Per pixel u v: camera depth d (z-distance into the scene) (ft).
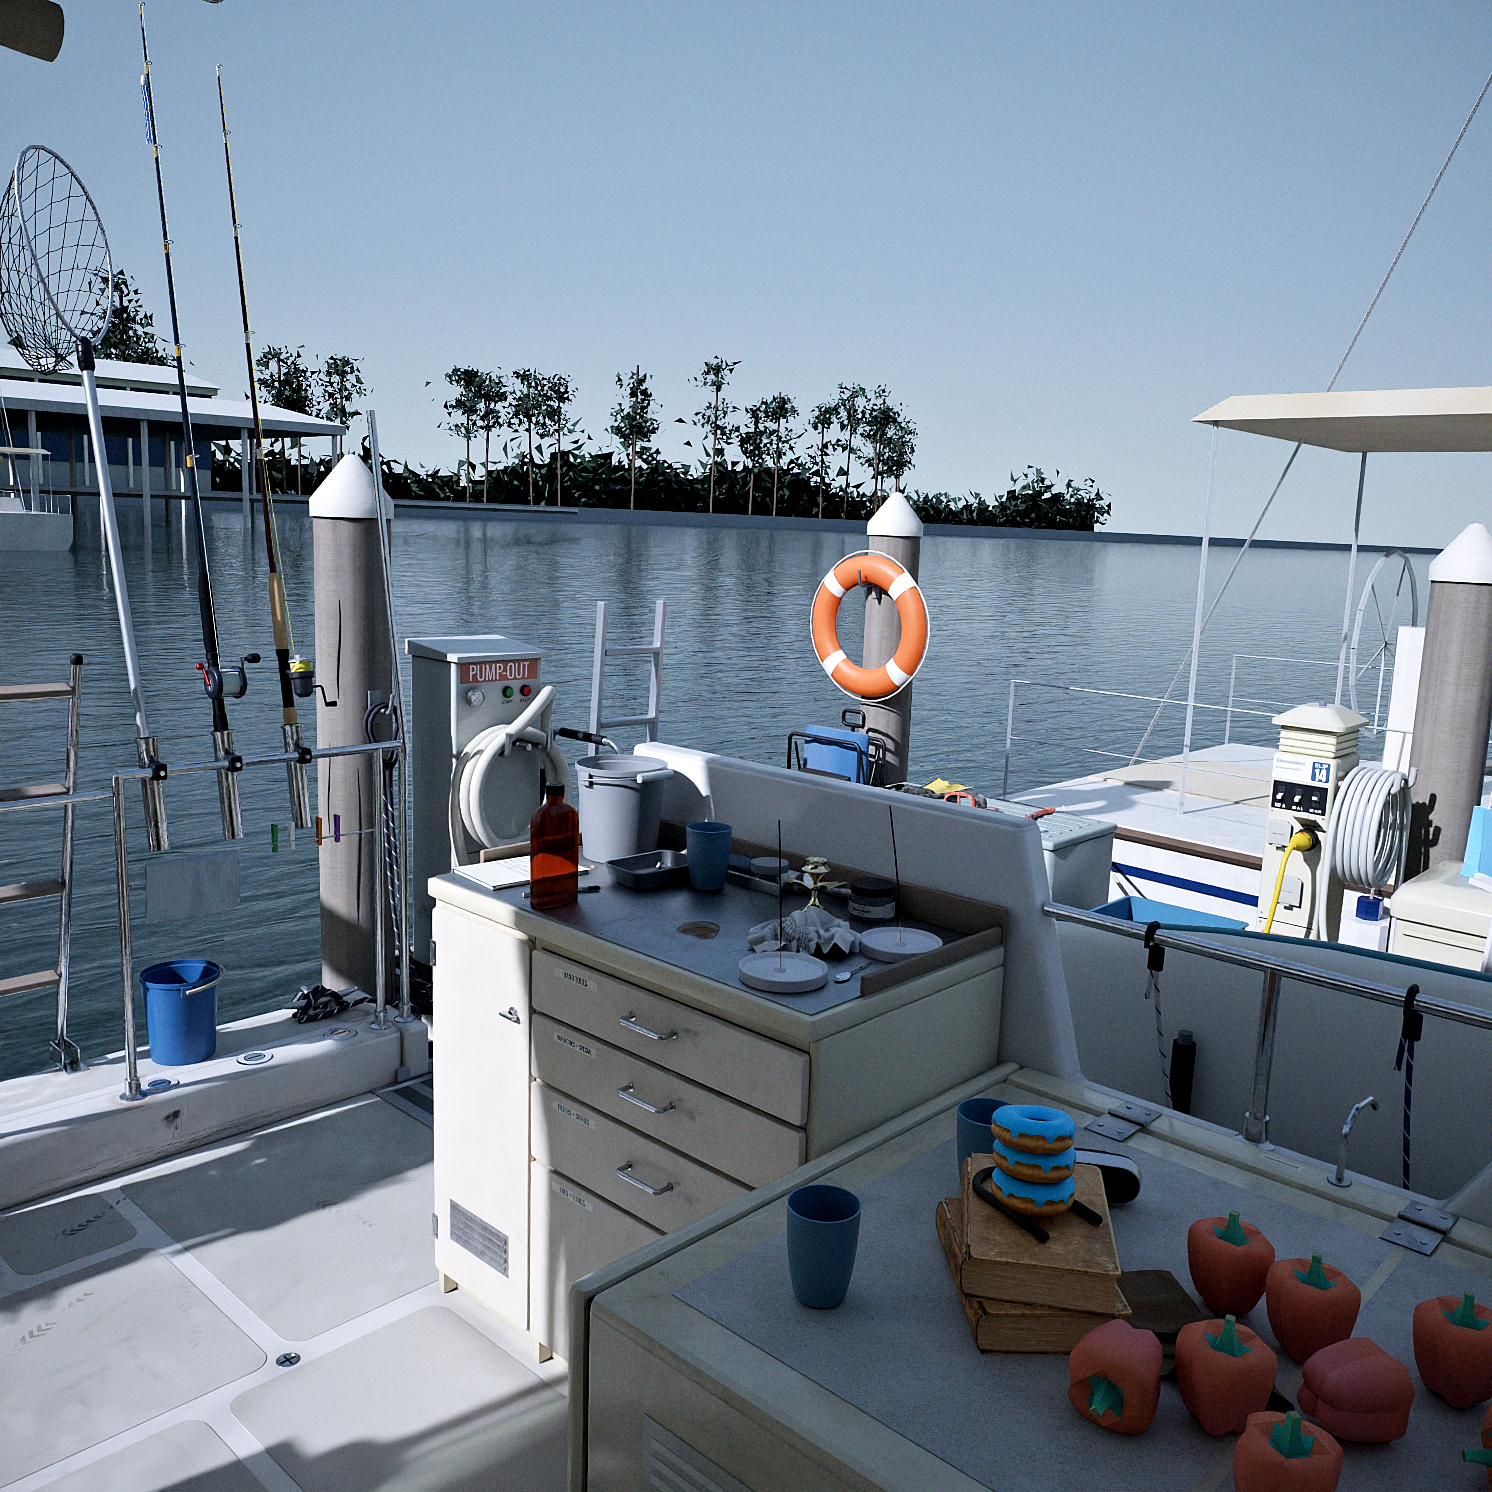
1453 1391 4.248
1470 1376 4.204
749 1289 4.853
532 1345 7.906
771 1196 5.576
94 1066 10.426
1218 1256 4.684
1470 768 13.399
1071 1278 4.481
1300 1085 7.582
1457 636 13.242
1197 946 6.396
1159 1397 4.314
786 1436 4.129
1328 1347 4.182
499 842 13.234
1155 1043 8.196
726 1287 4.861
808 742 18.223
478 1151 7.834
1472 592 13.122
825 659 18.703
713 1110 6.360
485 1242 7.853
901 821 7.481
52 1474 6.669
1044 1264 4.492
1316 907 13.369
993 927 7.016
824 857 7.911
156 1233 8.955
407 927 11.518
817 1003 6.021
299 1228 9.087
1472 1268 5.162
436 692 13.365
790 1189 5.662
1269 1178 5.931
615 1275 4.938
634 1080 6.753
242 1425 7.095
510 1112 7.560
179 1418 7.132
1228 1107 7.900
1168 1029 8.127
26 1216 9.085
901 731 18.587
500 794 13.745
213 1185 9.617
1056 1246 4.610
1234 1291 4.713
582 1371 4.873
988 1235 4.668
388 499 12.559
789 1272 4.975
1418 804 13.675
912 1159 5.914
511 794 13.853
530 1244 7.557
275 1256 8.731
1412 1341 4.662
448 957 7.850
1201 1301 4.874
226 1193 9.512
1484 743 13.414
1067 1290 4.490
